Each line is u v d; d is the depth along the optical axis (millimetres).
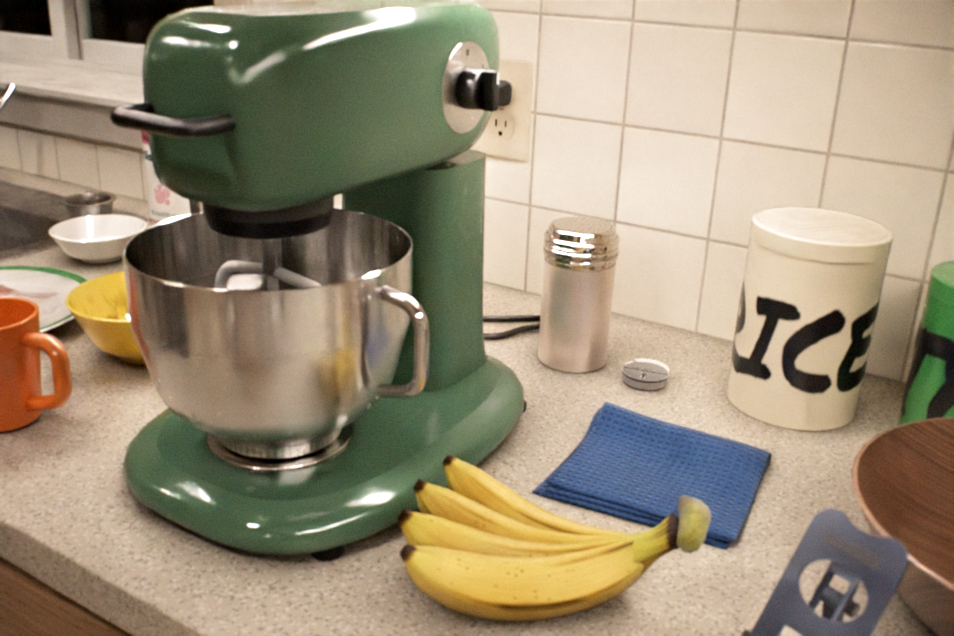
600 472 731
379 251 727
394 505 647
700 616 586
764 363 818
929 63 821
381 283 606
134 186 1457
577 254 870
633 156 1000
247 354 576
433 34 661
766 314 805
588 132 1020
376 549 641
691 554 647
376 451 694
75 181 1535
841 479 746
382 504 642
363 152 621
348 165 611
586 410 845
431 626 570
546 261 898
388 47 619
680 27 931
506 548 579
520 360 942
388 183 743
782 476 748
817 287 772
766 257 794
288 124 559
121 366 896
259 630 560
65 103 1478
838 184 896
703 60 929
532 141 1060
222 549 634
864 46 846
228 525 616
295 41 550
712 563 638
